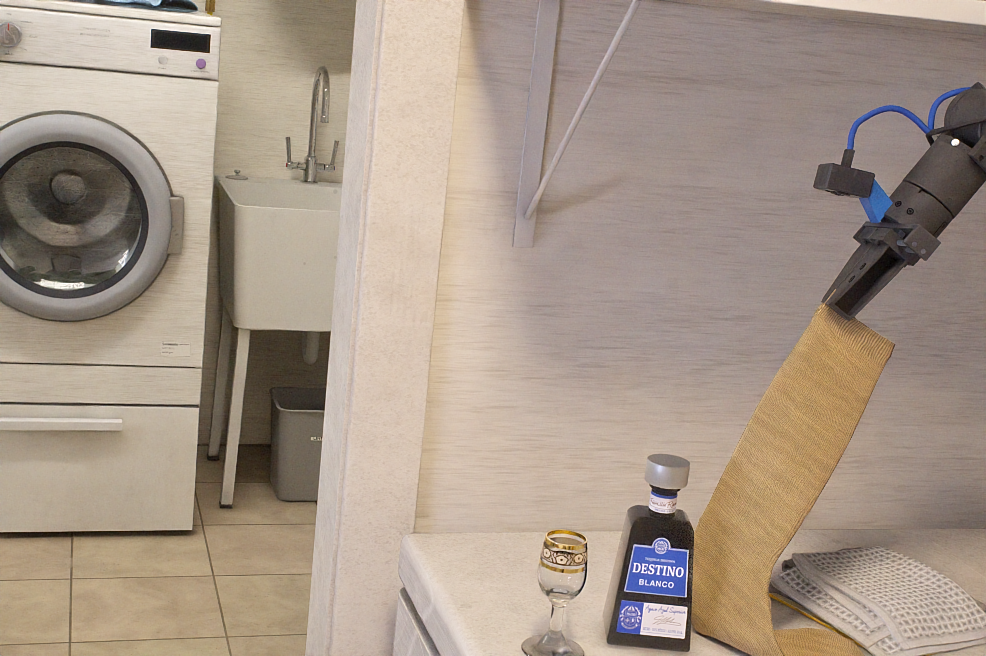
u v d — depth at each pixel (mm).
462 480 1620
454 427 1600
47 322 3385
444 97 1485
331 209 4169
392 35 1454
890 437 1771
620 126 1566
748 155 1619
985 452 1818
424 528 1621
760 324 1679
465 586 1389
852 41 1620
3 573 3290
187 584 3332
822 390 1274
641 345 1641
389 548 1598
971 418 1799
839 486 1768
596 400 1643
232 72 4111
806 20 1597
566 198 1569
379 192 1491
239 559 3508
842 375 1273
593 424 1649
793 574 1444
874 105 1649
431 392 1582
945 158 1239
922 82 1659
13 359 3385
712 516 1339
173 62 3312
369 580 1601
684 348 1658
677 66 1567
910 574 1448
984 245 1739
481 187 1538
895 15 1230
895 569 1460
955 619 1382
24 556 3397
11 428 3399
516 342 1596
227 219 3823
